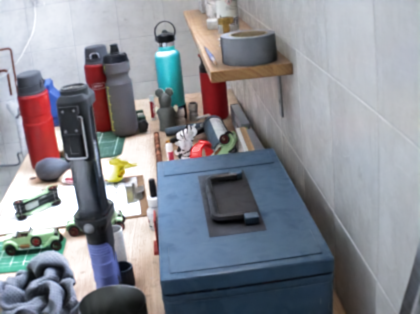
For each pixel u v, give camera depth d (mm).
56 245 1121
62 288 953
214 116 1670
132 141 1713
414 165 557
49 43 2695
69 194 1381
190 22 1693
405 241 602
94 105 1787
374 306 731
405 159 579
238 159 1046
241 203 882
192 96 2114
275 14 1166
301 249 736
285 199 880
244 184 945
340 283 901
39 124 1512
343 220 849
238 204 879
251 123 1754
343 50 745
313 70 920
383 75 612
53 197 1327
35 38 2681
